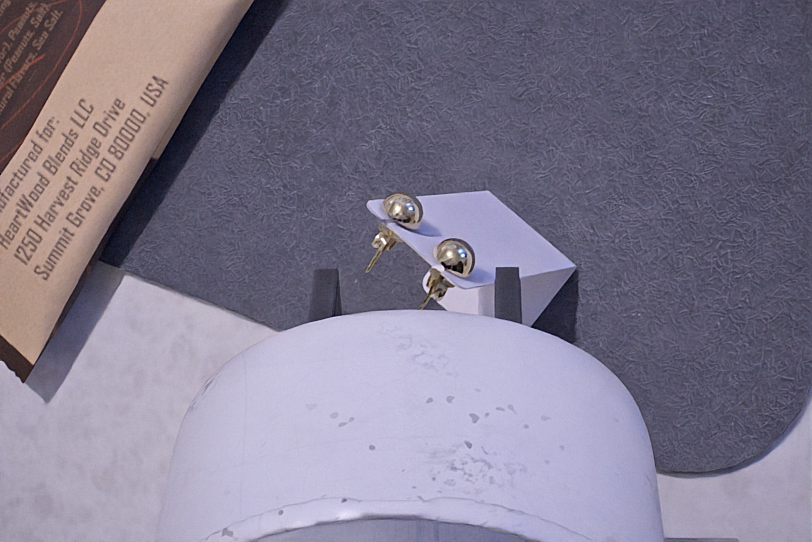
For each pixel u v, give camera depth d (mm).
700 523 320
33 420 383
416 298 343
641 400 323
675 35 323
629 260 325
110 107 355
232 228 361
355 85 350
